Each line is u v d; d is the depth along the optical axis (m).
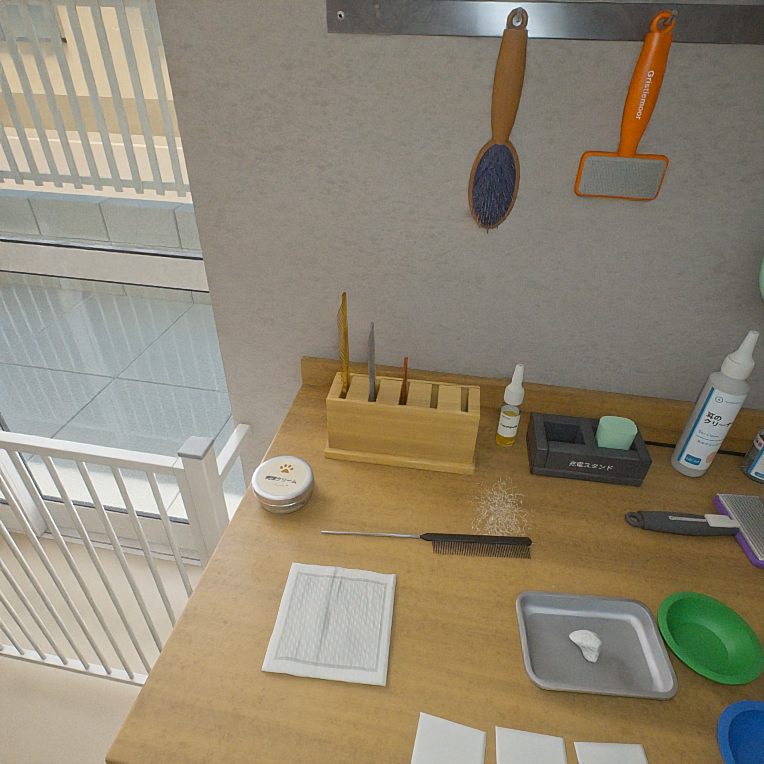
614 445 0.579
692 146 0.505
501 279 0.617
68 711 1.145
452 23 0.479
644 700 0.401
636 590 0.479
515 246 0.592
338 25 0.496
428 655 0.426
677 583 0.485
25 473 0.778
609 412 0.670
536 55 0.487
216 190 0.619
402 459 0.598
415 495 0.569
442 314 0.658
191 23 0.524
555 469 0.588
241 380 0.782
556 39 0.477
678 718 0.391
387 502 0.560
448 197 0.575
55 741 1.098
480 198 0.542
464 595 0.471
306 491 0.538
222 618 0.449
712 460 0.586
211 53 0.536
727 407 0.537
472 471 0.591
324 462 0.608
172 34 0.533
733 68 0.465
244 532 0.524
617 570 0.496
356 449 0.606
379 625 0.443
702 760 0.369
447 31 0.483
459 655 0.426
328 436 0.601
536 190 0.554
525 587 0.479
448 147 0.546
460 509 0.554
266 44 0.522
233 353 0.756
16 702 1.158
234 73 0.543
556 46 0.480
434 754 0.368
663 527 0.520
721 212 0.533
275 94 0.547
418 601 0.465
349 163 0.573
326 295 0.673
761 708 0.379
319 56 0.520
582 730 0.383
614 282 0.594
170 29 0.531
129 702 1.162
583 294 0.609
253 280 0.680
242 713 0.388
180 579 1.417
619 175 0.500
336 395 0.577
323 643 0.429
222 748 0.369
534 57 0.488
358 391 0.584
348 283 0.657
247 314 0.712
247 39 0.523
